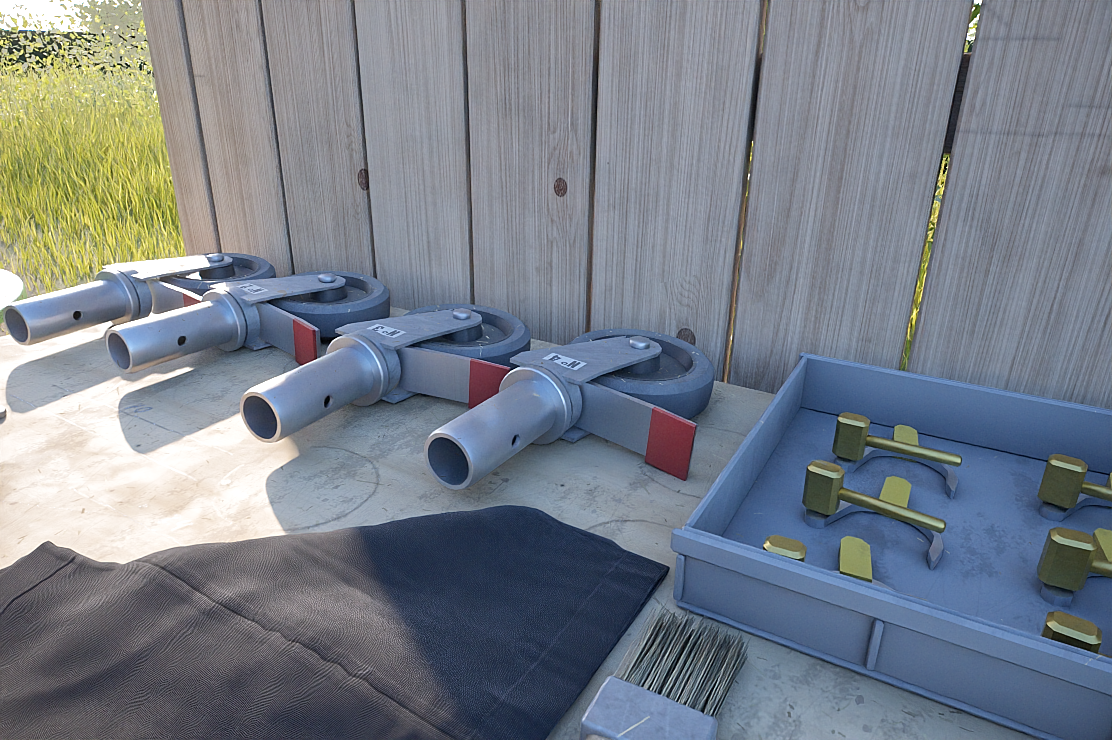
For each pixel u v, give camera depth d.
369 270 0.897
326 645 0.333
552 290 0.765
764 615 0.364
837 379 0.580
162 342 0.646
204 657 0.334
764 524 0.452
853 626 0.342
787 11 0.569
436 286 0.848
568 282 0.752
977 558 0.423
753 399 0.629
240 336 0.701
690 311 0.690
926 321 0.586
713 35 0.602
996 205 0.537
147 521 0.458
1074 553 0.377
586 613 0.379
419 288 0.863
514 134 0.730
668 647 0.349
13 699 0.324
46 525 0.454
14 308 0.686
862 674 0.350
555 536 0.434
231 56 0.905
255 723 0.307
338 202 0.888
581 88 0.678
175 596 0.365
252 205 0.973
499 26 0.702
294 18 0.833
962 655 0.320
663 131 0.650
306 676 0.320
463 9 0.724
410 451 0.542
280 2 0.836
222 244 1.033
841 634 0.346
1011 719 0.319
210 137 0.974
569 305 0.760
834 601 0.338
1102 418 0.499
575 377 0.537
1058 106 0.500
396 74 0.783
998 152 0.526
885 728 0.322
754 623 0.368
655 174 0.666
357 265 0.905
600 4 0.646
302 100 0.866
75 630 0.352
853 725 0.323
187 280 0.791
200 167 0.997
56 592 0.377
